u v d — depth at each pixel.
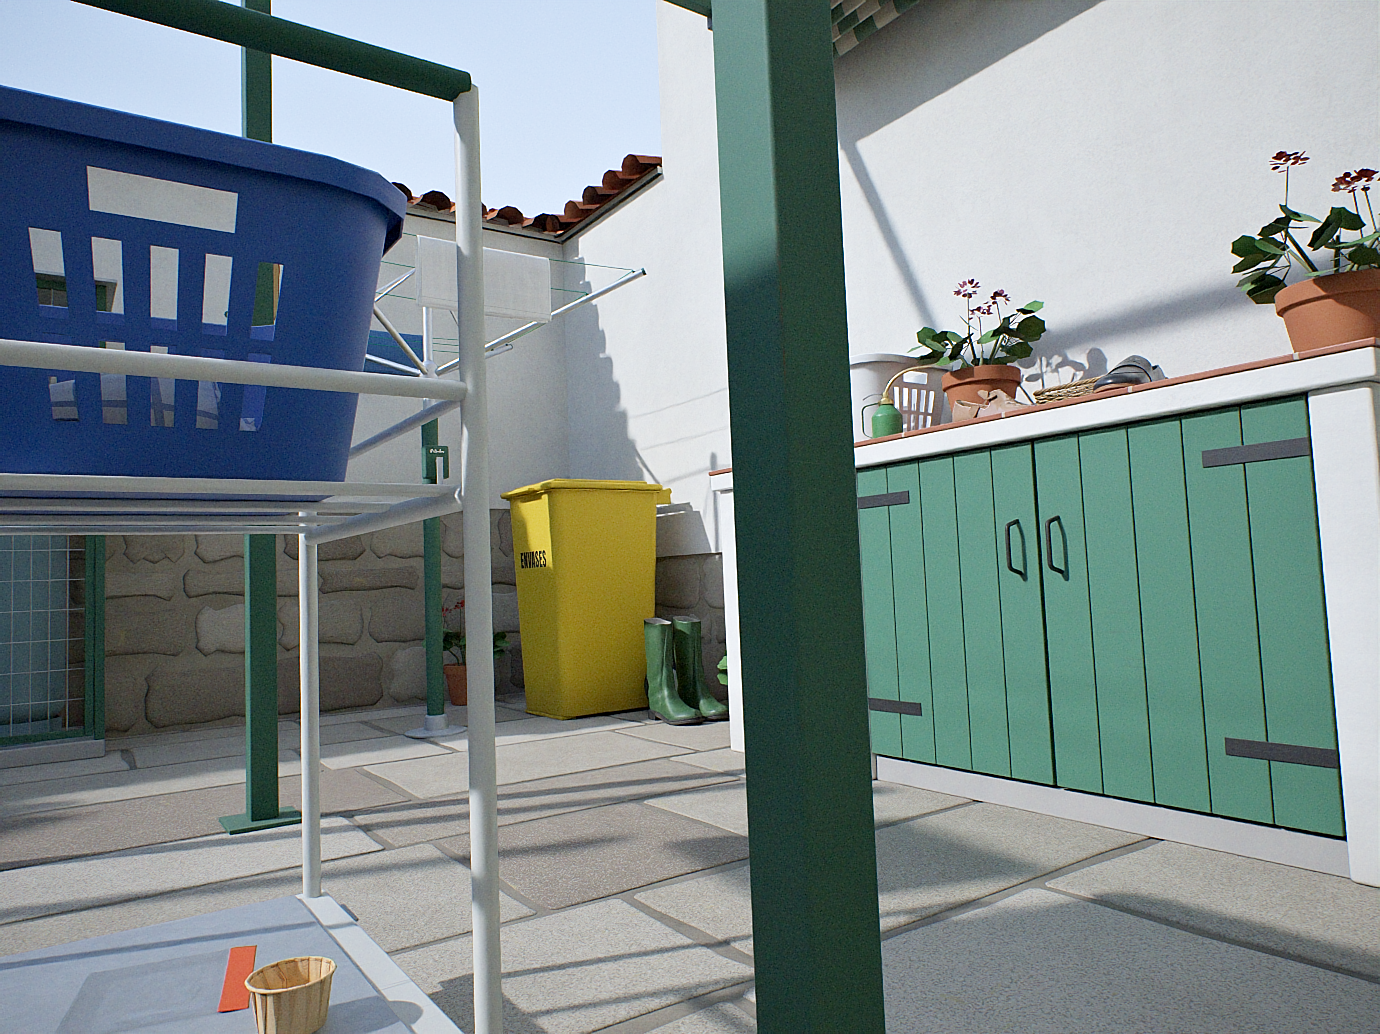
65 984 0.917
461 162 0.740
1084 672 1.830
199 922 1.078
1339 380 1.450
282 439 0.715
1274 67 2.037
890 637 2.252
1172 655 1.686
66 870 1.807
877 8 2.794
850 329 3.114
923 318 2.854
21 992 0.902
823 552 0.586
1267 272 2.047
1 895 1.667
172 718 3.700
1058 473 1.880
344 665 4.089
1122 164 2.326
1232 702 1.600
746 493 0.609
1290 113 2.011
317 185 0.718
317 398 0.733
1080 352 2.417
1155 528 1.714
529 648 3.760
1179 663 1.676
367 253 0.762
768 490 0.591
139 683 3.657
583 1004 1.141
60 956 0.991
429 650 3.357
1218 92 2.135
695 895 1.518
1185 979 1.142
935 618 2.138
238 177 0.687
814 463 0.588
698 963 1.249
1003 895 1.471
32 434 0.626
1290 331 1.796
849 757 0.584
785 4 0.606
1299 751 1.512
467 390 0.727
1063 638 1.868
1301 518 1.514
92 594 3.146
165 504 0.782
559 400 4.791
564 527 3.548
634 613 3.708
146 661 3.676
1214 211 2.141
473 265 0.735
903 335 2.920
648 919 1.419
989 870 1.583
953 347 2.346
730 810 2.066
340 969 0.926
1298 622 1.517
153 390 0.678
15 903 1.618
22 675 3.080
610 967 1.248
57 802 2.439
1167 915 1.350
